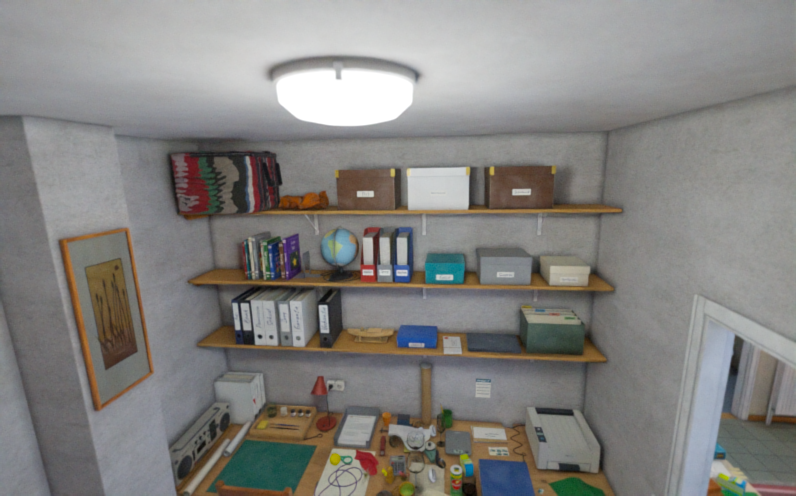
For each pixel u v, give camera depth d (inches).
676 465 60.21
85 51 24.55
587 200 91.22
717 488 81.59
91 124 58.48
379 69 27.89
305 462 93.11
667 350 63.60
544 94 42.07
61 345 55.89
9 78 30.84
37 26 20.33
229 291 108.05
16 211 51.99
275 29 21.42
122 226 64.12
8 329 56.44
